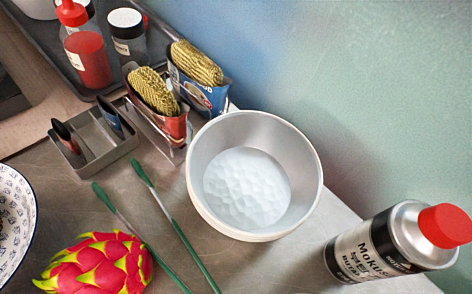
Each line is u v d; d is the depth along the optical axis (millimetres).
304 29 2164
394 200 1461
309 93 1799
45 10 574
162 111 415
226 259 400
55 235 387
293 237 429
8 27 581
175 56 485
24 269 361
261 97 1202
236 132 443
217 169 438
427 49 2246
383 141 1666
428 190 1522
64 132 435
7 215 378
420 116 1823
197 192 364
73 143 386
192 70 461
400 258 272
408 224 268
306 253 419
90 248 307
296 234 433
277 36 914
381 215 303
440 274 1284
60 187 423
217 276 386
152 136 489
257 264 402
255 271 396
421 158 1635
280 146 445
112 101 517
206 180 425
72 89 495
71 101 503
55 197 414
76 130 475
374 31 2284
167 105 402
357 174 1411
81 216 405
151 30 629
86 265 296
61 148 455
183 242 392
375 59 2085
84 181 433
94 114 481
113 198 425
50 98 501
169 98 406
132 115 507
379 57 2105
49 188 420
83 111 459
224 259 399
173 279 365
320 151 1507
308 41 2089
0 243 361
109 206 401
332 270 397
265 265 402
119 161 459
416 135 1728
